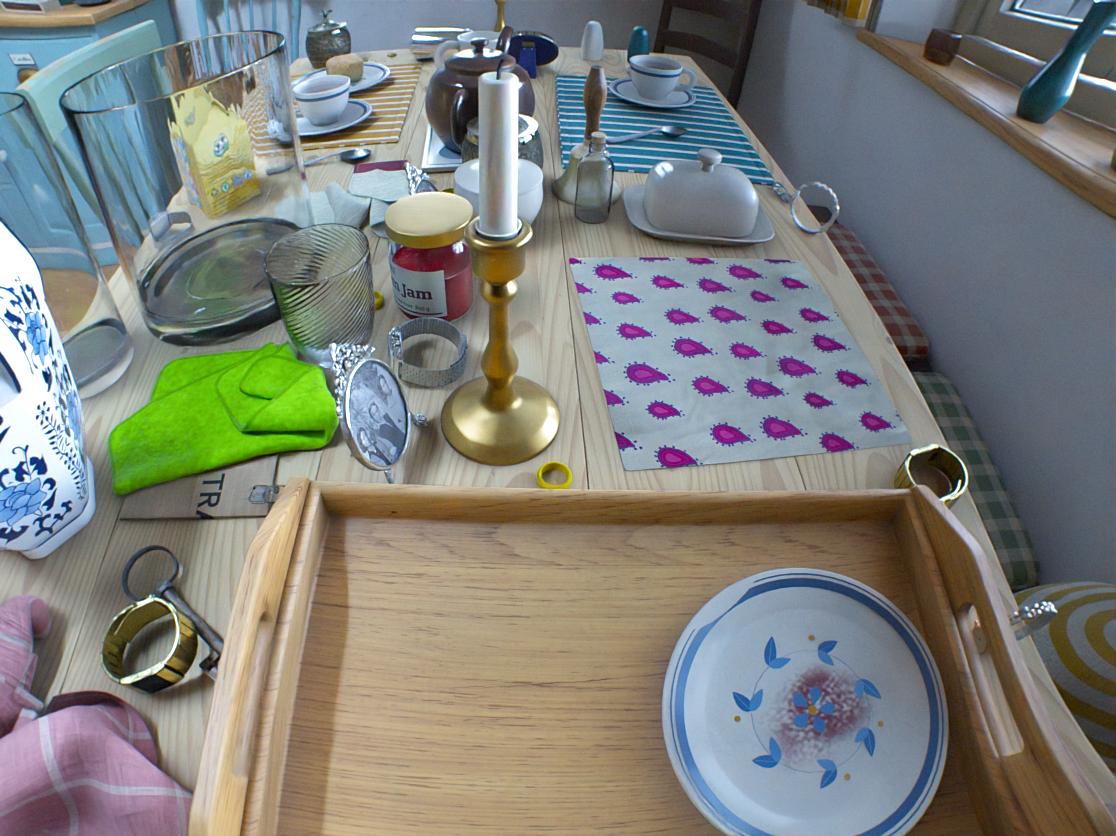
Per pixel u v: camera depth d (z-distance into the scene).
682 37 1.746
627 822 0.285
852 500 0.398
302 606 0.354
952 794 0.282
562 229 0.669
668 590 0.382
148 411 0.468
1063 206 0.678
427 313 0.536
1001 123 0.751
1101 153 0.680
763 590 0.366
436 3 1.795
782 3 1.503
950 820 0.272
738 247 0.662
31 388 0.297
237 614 0.293
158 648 0.343
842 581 0.367
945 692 0.318
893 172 1.112
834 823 0.269
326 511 0.407
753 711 0.321
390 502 0.398
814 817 0.274
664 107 0.942
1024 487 0.778
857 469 0.459
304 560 0.361
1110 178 0.613
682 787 0.286
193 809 0.223
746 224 0.651
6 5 1.313
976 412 0.906
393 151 0.802
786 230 0.696
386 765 0.303
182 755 0.298
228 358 0.515
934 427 0.491
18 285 0.311
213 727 0.251
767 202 0.740
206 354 0.518
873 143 1.173
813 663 0.339
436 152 0.776
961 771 0.289
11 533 0.329
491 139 0.309
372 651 0.349
